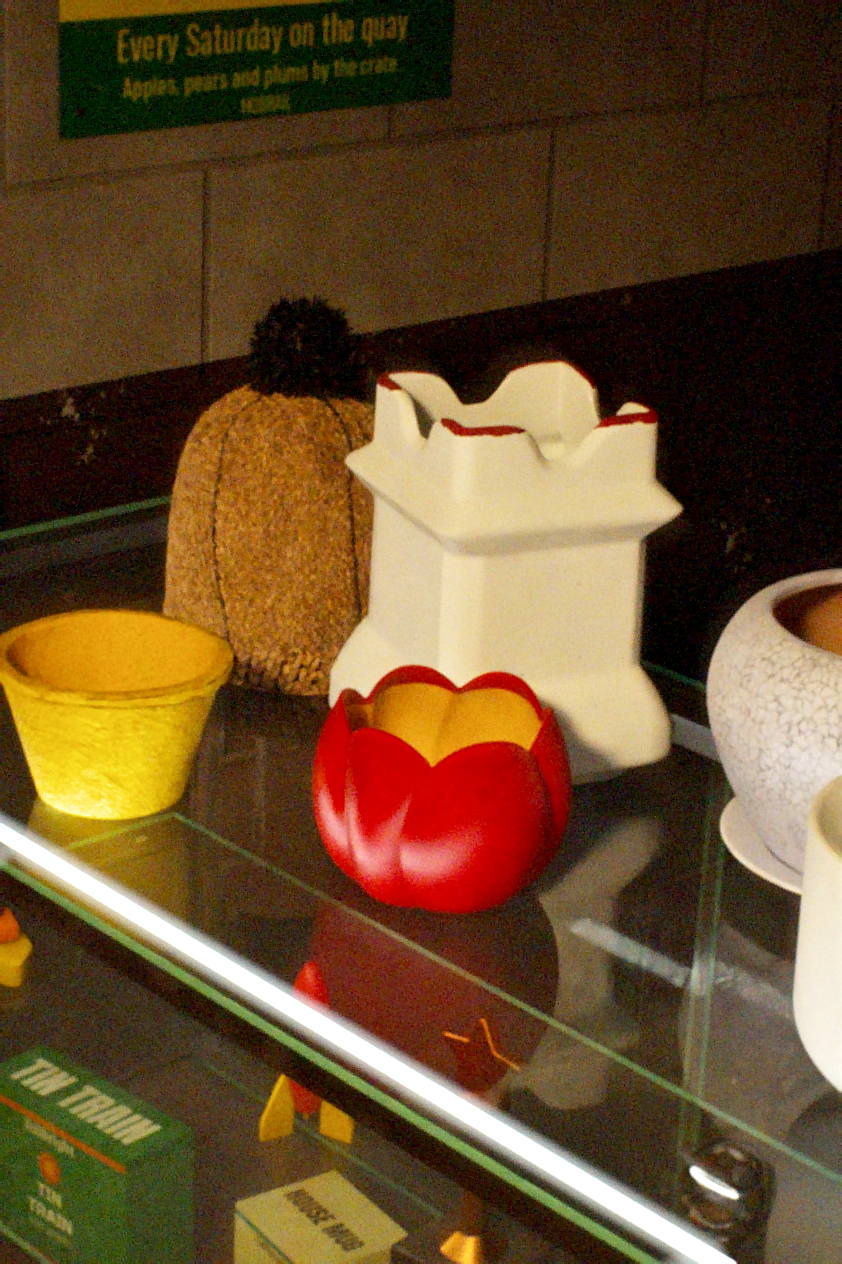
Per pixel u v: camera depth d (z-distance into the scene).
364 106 2.305
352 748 1.511
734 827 1.610
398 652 1.714
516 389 1.746
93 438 2.211
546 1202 1.269
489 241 2.456
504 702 1.601
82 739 1.601
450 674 1.652
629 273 2.598
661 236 2.614
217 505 1.811
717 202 2.655
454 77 2.367
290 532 1.796
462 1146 1.308
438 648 1.653
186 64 2.163
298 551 1.799
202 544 1.821
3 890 1.595
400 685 1.597
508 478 1.614
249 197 2.249
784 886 1.537
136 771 1.619
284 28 2.220
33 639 1.682
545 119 2.459
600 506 1.636
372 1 2.276
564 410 1.757
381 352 2.404
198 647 1.687
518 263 2.490
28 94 2.070
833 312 2.833
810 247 2.775
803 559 2.923
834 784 1.354
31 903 1.574
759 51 2.632
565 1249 1.272
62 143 2.105
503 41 2.395
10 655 1.656
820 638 1.671
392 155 2.344
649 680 1.705
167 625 1.701
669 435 2.709
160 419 2.254
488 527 1.604
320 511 1.798
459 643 1.643
